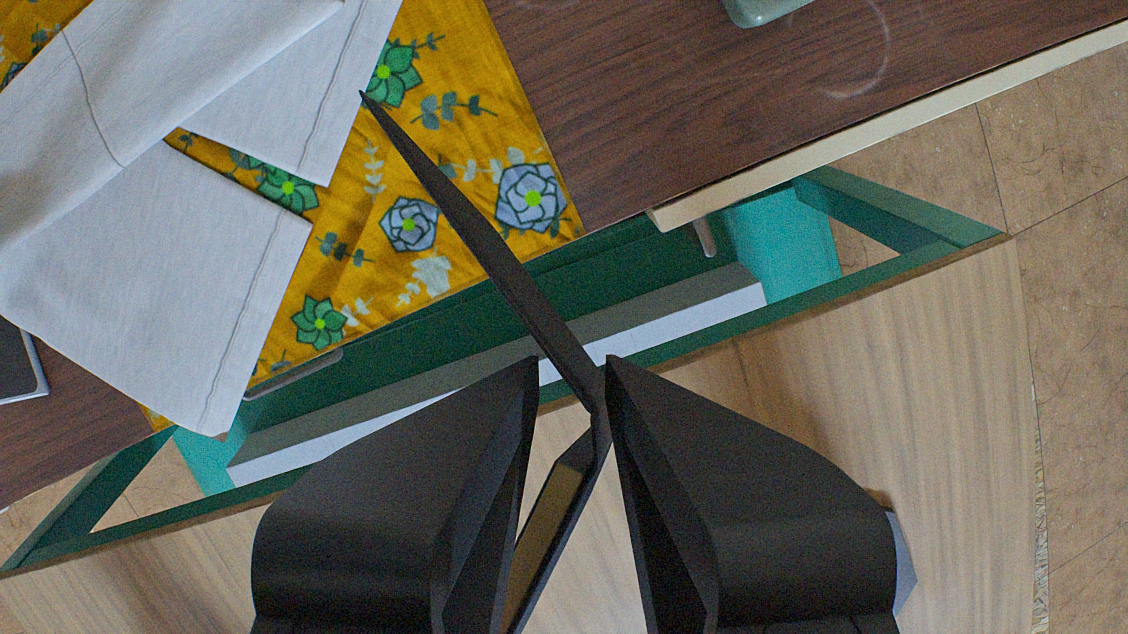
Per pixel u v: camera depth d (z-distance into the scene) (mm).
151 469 1160
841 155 502
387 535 71
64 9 433
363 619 69
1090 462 1265
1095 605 1401
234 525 532
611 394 138
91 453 541
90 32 437
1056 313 1159
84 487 725
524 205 500
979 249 497
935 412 533
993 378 528
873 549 70
